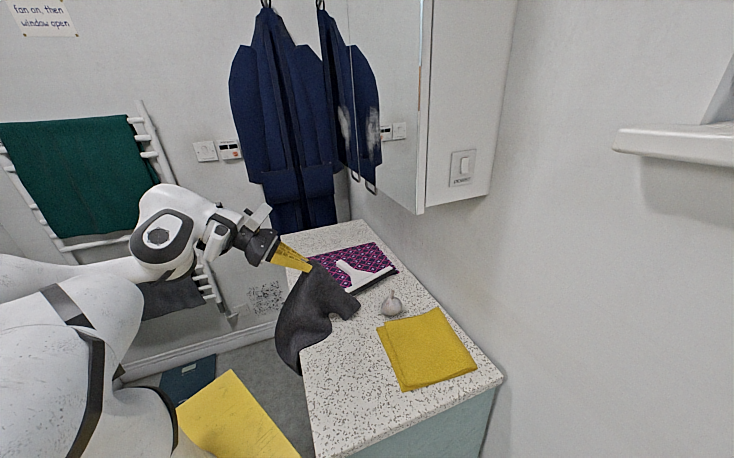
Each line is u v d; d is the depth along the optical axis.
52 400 0.222
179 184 1.233
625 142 0.261
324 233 1.183
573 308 0.400
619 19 0.284
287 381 1.474
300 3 1.121
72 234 1.087
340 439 0.464
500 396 0.609
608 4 0.290
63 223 1.064
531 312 0.476
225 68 1.121
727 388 0.266
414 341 0.624
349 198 1.543
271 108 1.129
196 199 0.557
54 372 0.234
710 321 0.267
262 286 1.597
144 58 1.023
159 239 0.488
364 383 0.552
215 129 1.195
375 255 0.990
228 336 1.642
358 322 0.703
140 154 1.071
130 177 1.076
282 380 1.480
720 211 0.246
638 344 0.330
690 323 0.281
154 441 0.335
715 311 0.262
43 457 0.209
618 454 0.382
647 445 0.344
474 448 0.687
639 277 0.315
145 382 1.517
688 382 0.293
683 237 0.273
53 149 0.971
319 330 0.672
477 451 0.704
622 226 0.320
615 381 0.365
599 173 0.331
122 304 0.328
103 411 0.264
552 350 0.451
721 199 0.244
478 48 0.388
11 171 0.962
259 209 0.584
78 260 1.214
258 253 0.565
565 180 0.372
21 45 0.905
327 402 0.522
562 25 0.336
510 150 0.446
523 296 0.485
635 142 0.254
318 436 0.470
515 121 0.426
